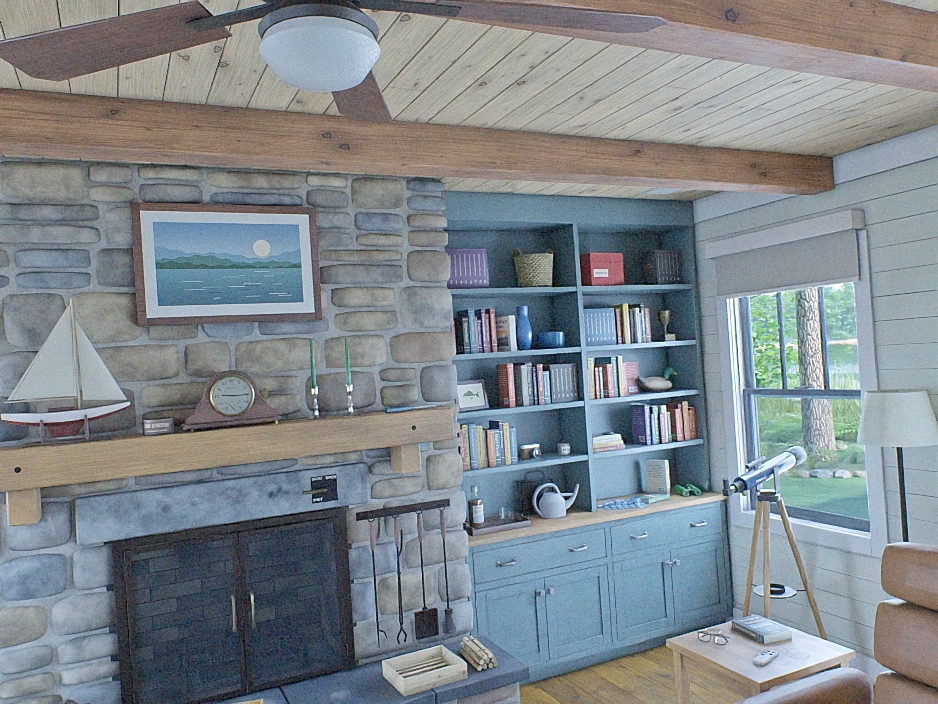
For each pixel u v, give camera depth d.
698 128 3.207
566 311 4.538
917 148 3.473
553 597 4.137
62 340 2.919
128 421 3.114
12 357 2.941
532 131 3.092
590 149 3.220
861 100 2.970
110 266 3.092
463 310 4.195
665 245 5.019
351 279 3.542
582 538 4.233
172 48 1.392
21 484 2.747
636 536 4.396
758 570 4.519
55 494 2.989
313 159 2.697
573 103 2.778
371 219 3.589
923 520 3.573
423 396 3.698
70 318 2.932
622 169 3.290
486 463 4.184
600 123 3.045
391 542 3.599
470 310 4.144
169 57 2.168
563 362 4.600
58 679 2.984
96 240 3.091
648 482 4.851
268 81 2.375
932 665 2.362
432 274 3.719
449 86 2.522
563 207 4.380
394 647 3.564
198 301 3.220
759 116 3.093
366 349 3.561
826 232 3.850
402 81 2.450
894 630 2.491
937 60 2.185
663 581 4.480
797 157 3.766
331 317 3.516
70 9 1.838
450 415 3.501
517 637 4.040
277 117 2.643
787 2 1.923
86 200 3.087
